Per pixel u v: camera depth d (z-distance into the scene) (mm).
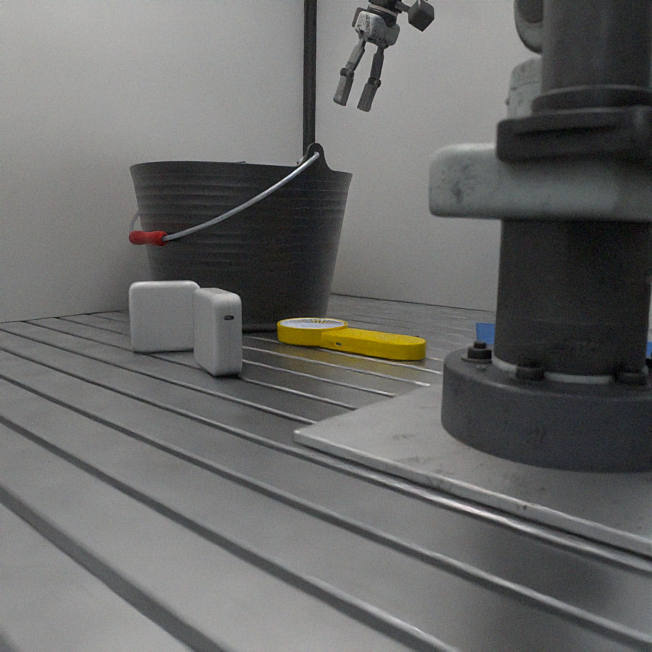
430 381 601
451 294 1162
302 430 424
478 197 330
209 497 338
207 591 250
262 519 314
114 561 271
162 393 545
